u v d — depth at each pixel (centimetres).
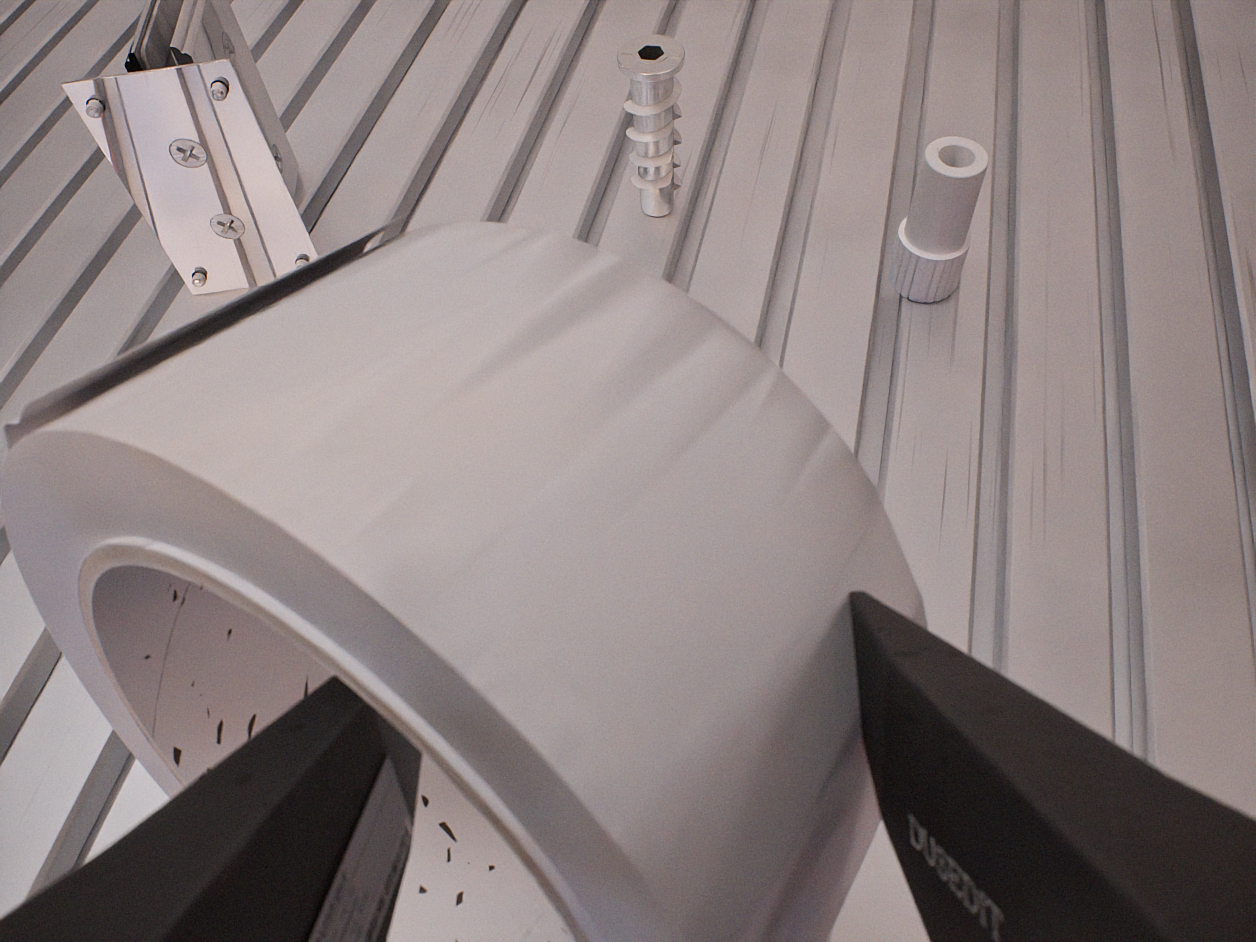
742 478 8.8
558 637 7.1
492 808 7.6
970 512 27.5
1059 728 6.6
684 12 42.4
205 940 5.6
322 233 35.8
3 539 29.7
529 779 7.0
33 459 9.1
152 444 7.5
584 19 43.5
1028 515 27.3
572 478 7.9
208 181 30.3
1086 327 31.0
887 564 10.0
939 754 7.1
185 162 29.6
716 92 39.0
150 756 13.6
